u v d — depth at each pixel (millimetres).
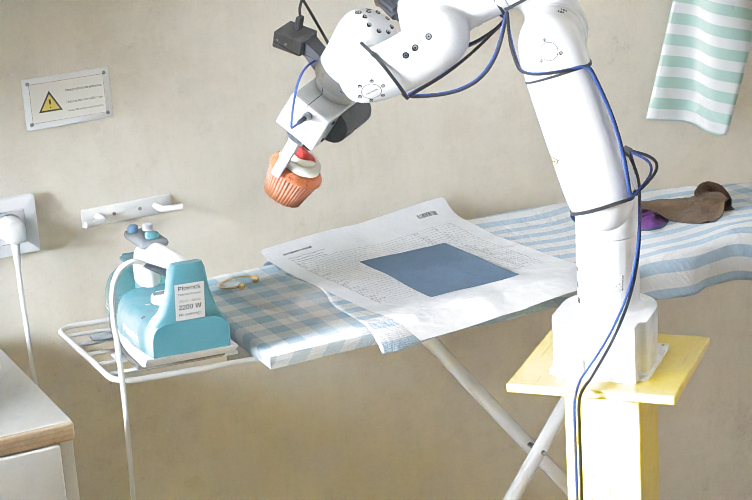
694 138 3170
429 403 3050
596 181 2199
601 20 3026
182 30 2698
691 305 3253
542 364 2408
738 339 3321
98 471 2804
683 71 3087
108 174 2699
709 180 3206
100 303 2741
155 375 2406
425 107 2914
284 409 2927
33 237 2657
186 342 2379
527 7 2260
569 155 2196
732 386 3341
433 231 2875
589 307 2357
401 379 3014
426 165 2940
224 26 2727
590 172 2196
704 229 2819
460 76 2930
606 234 2317
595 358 2290
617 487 2404
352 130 2379
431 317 2510
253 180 2808
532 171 3034
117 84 2672
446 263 2725
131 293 2478
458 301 2557
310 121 2340
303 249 2821
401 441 3042
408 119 2905
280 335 2487
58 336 2723
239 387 2881
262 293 2663
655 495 2473
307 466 2971
